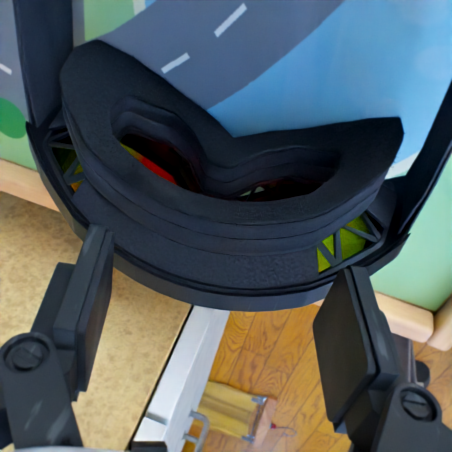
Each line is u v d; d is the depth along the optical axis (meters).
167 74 0.245
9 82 0.281
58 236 0.412
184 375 0.342
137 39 0.238
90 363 0.126
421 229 0.260
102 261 0.123
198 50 0.231
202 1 0.215
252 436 1.581
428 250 0.268
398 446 0.101
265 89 0.234
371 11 0.197
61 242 0.408
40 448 0.084
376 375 0.114
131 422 0.310
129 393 0.323
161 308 0.378
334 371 0.135
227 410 1.491
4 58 0.271
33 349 0.102
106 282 0.134
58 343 0.108
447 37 0.194
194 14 0.220
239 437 1.596
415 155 0.233
